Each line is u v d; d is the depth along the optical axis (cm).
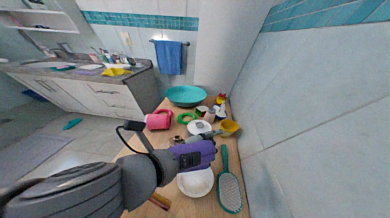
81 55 106.1
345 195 11.3
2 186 8.2
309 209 14.1
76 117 137.8
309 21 20.8
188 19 72.6
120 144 109.3
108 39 91.3
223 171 31.9
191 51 89.4
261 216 22.0
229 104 66.1
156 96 131.2
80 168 9.6
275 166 21.2
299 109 18.8
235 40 48.6
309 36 20.1
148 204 25.5
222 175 30.6
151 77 110.0
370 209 9.6
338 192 11.8
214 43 50.8
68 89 94.7
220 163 34.8
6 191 7.6
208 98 70.8
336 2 16.6
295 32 24.1
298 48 22.3
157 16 73.7
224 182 29.0
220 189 27.8
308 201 14.4
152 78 112.4
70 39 96.2
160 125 40.6
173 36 82.3
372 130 10.5
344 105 13.0
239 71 60.5
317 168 14.3
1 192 7.5
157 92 131.5
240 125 43.4
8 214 6.4
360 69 12.3
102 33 88.0
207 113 45.3
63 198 7.0
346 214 10.9
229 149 39.4
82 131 120.0
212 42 50.6
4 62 83.4
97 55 95.1
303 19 22.5
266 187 22.4
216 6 40.5
